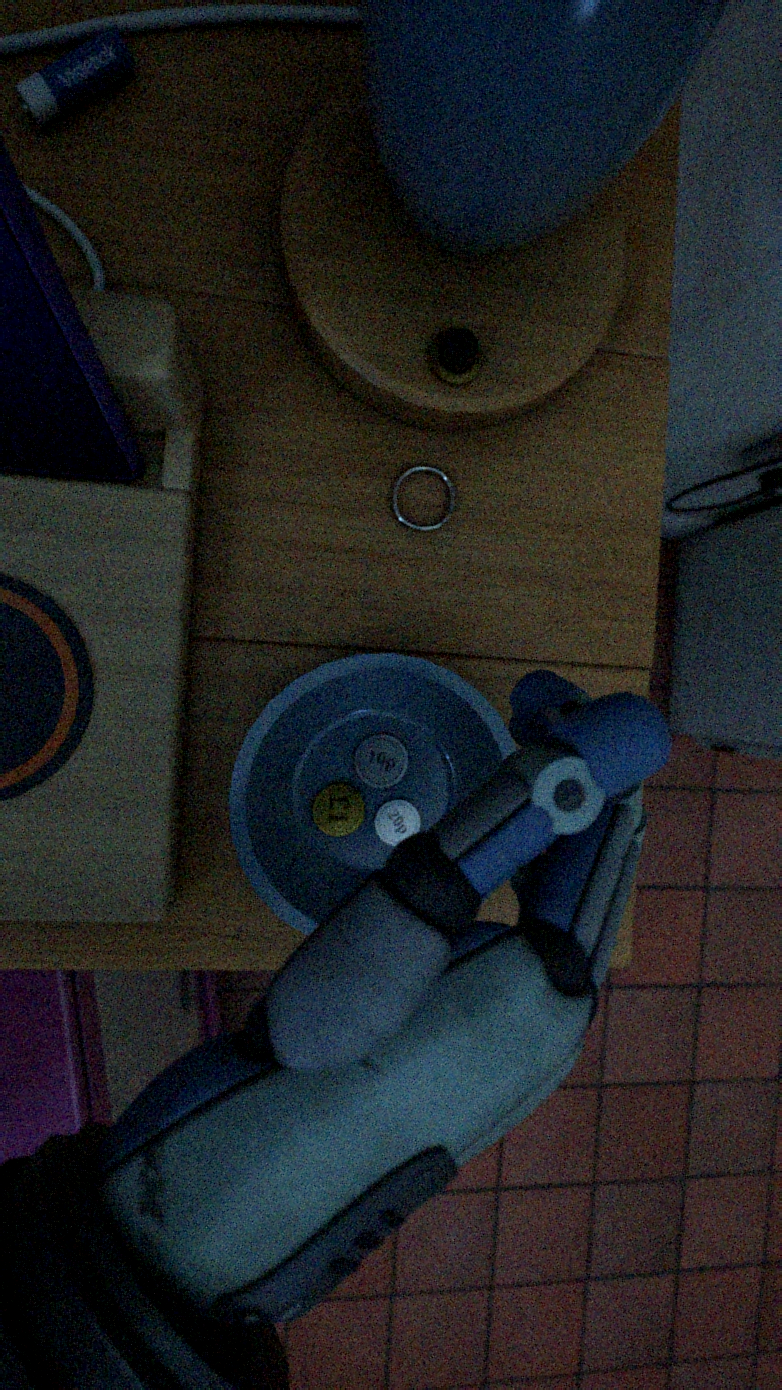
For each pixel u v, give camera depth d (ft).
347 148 0.764
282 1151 0.280
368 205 0.769
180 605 0.770
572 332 0.807
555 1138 3.708
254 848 0.764
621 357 0.907
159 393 0.665
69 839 0.754
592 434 0.903
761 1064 3.883
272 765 0.798
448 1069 0.296
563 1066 0.356
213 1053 0.327
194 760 0.836
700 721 3.443
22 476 0.743
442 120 0.527
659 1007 3.783
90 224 0.806
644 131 0.546
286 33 0.835
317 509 0.852
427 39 0.481
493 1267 3.678
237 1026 3.446
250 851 0.761
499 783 0.351
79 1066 1.407
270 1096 0.295
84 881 0.757
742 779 3.830
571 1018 0.313
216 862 0.842
